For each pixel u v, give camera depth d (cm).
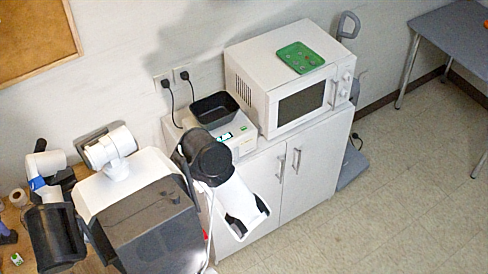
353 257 235.3
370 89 289.5
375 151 286.3
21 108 154.5
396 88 310.4
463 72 318.7
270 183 203.0
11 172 169.8
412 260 232.1
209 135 111.8
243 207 118.3
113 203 96.9
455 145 288.1
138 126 195.1
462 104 315.4
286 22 204.6
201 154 104.3
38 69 146.3
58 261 90.6
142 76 178.4
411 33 273.9
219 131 175.1
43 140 127.5
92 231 95.4
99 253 96.0
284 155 193.7
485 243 236.2
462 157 280.8
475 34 252.8
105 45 159.0
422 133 296.2
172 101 182.4
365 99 294.4
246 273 230.7
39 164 123.4
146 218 92.3
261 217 126.3
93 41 154.9
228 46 194.4
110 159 98.3
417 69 310.8
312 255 237.1
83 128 177.9
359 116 304.2
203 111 180.4
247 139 176.1
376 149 287.4
